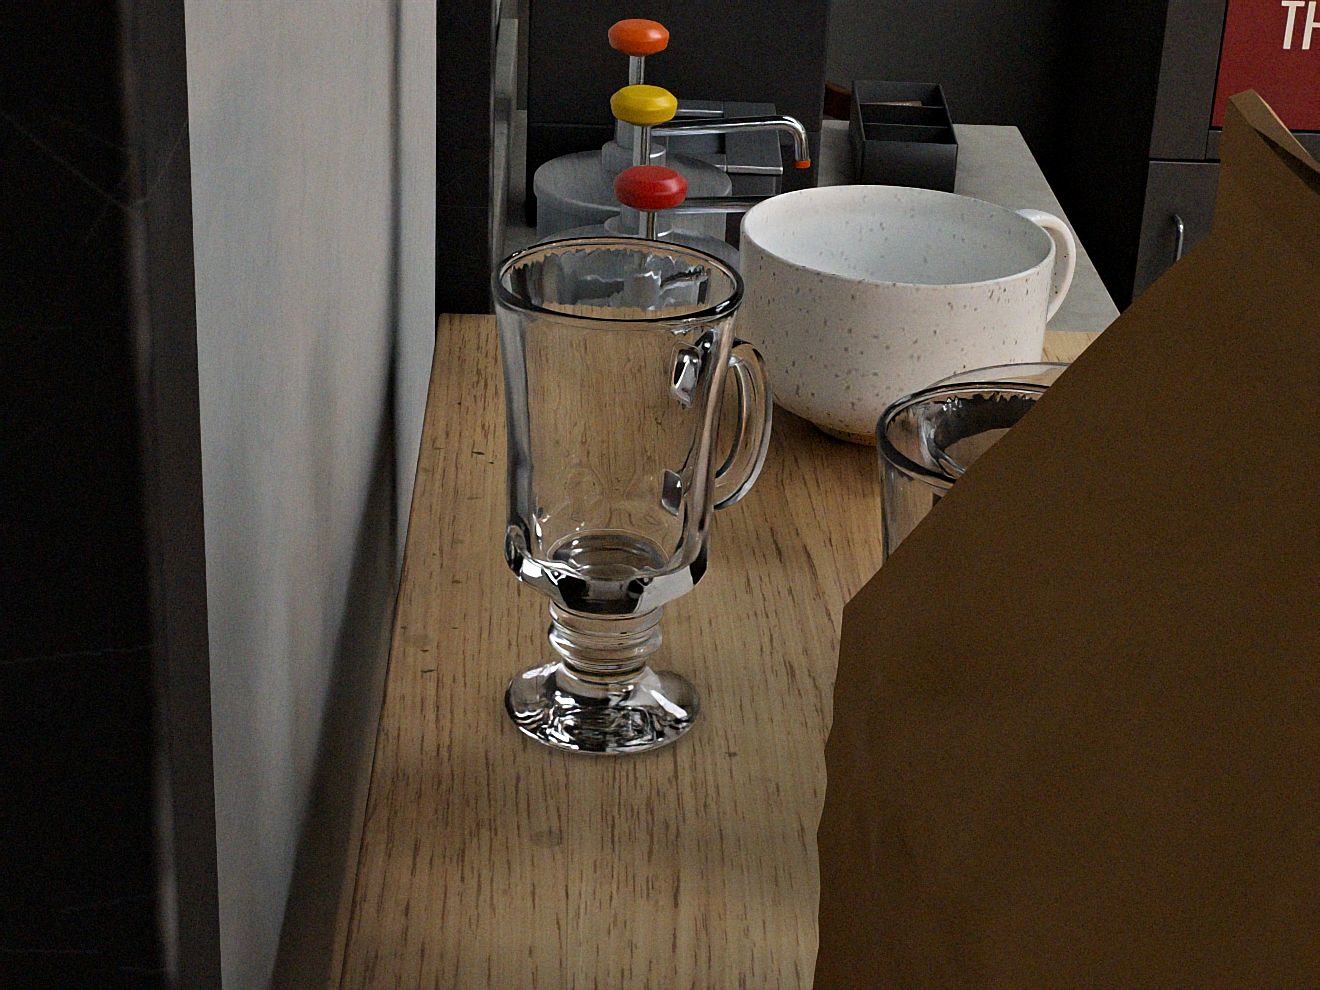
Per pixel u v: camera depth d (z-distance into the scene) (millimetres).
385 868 709
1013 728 457
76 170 180
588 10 2264
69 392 187
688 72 2291
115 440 189
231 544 570
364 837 724
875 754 495
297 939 748
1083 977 392
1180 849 391
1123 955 387
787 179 2336
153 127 185
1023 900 419
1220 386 472
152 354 188
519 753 770
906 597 515
